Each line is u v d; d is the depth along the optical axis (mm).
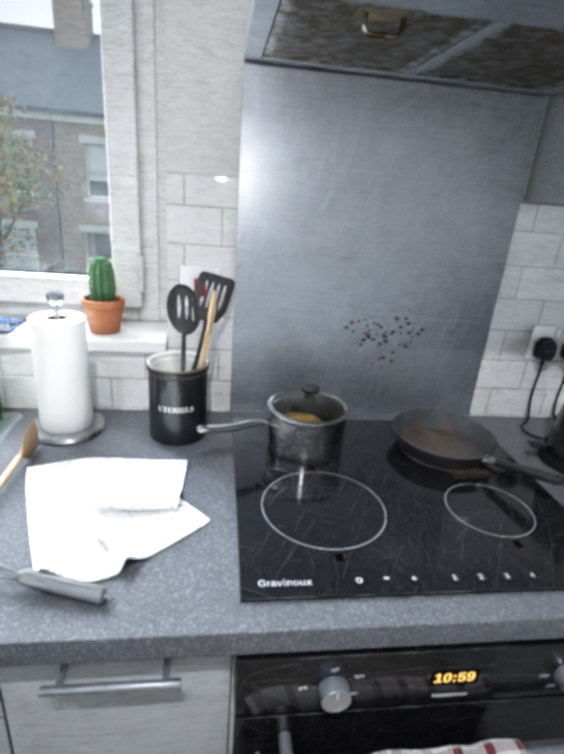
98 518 742
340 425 945
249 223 990
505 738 735
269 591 644
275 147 942
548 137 977
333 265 1043
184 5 852
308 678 631
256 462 936
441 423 1125
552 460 1012
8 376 1055
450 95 944
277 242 1011
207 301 1036
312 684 637
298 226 1003
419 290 1087
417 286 1083
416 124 956
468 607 654
